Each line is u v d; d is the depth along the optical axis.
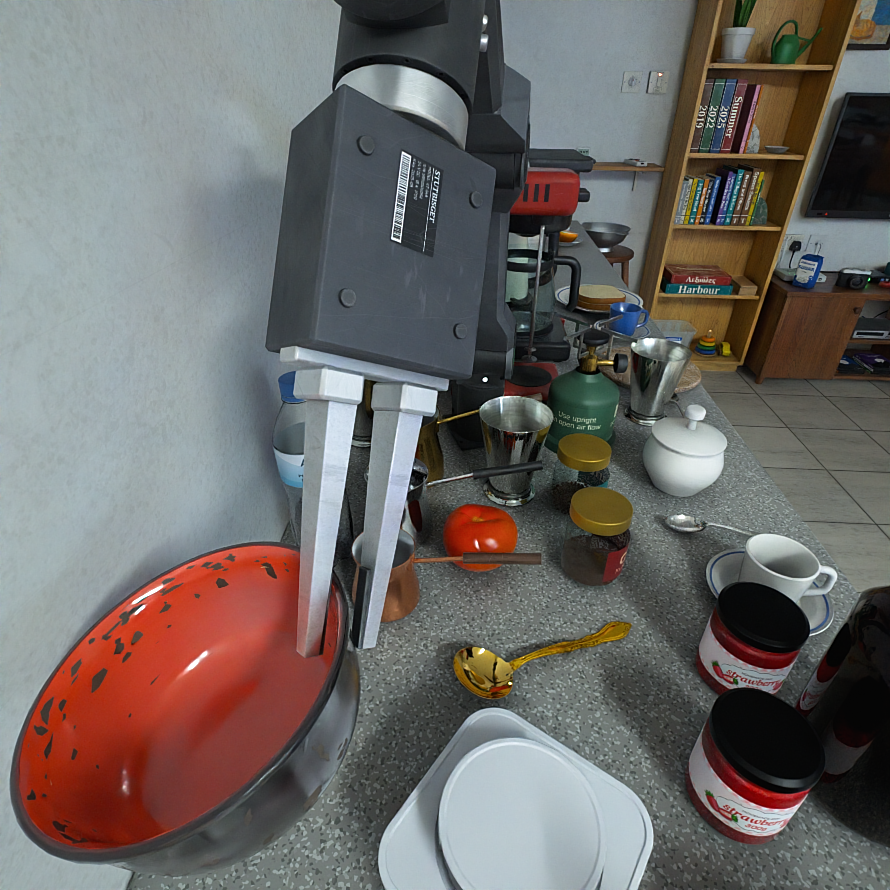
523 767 0.331
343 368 0.207
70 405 0.283
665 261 3.044
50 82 0.261
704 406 0.887
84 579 0.299
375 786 0.397
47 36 0.258
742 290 2.872
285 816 0.180
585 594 0.552
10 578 0.249
